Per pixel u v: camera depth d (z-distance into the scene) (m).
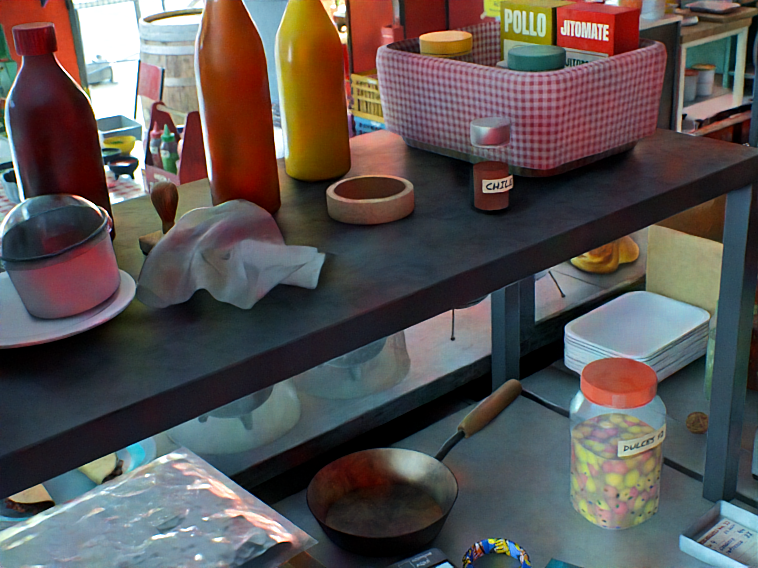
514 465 1.477
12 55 5.991
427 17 5.723
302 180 1.167
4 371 0.786
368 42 6.428
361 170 1.201
